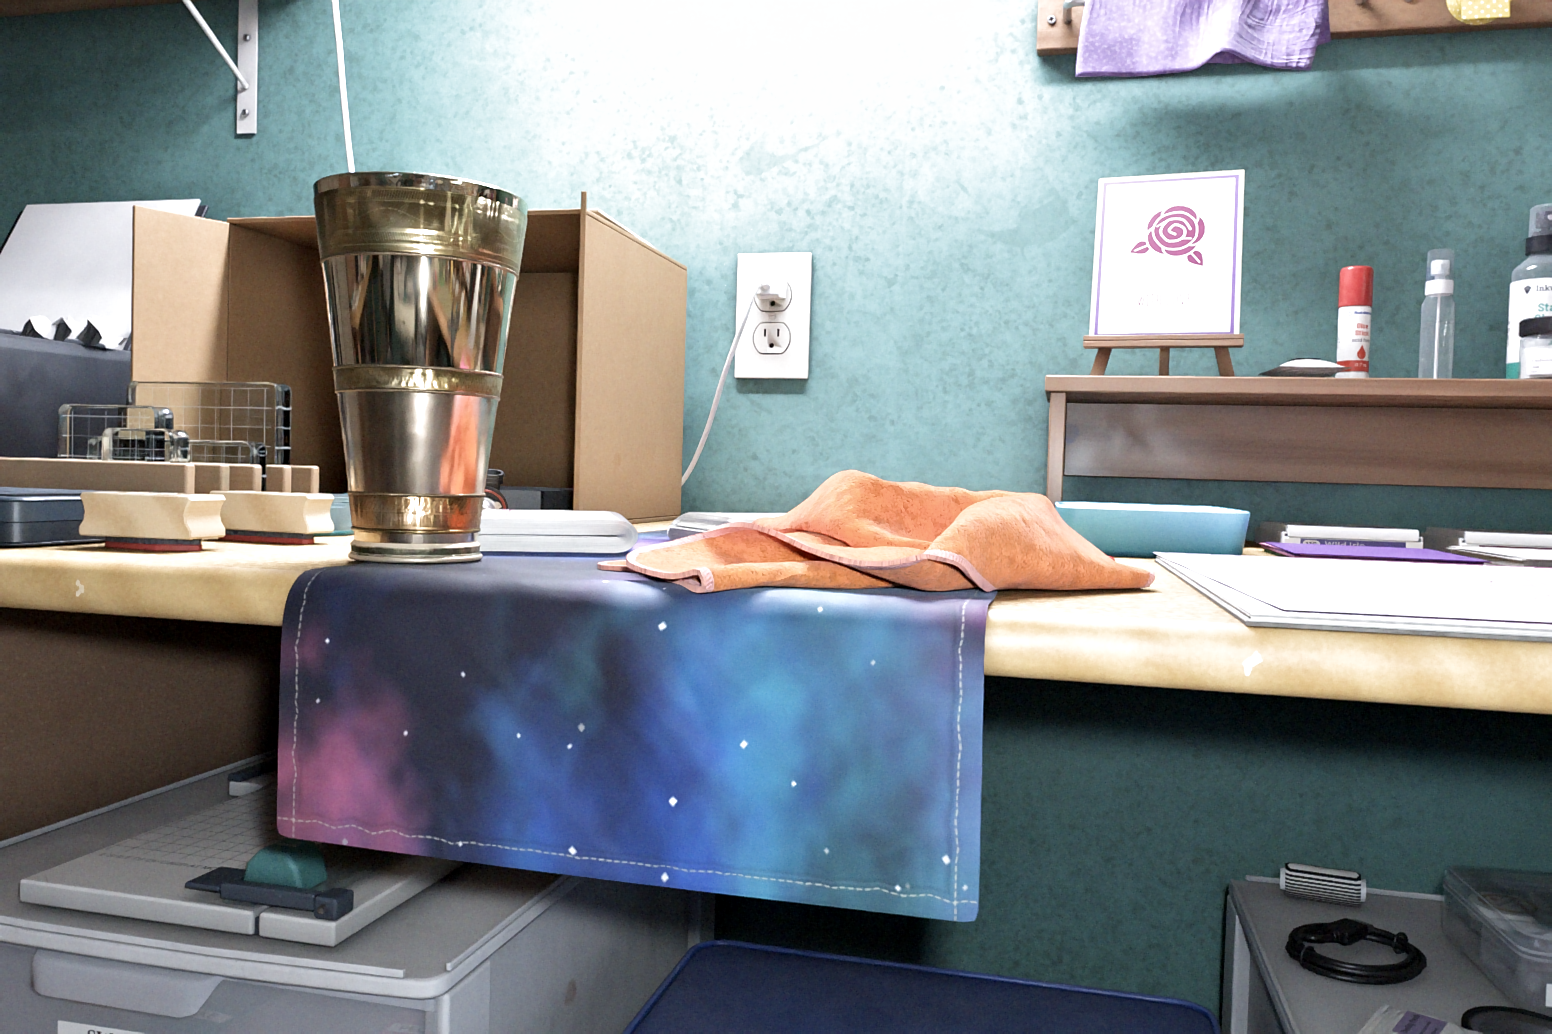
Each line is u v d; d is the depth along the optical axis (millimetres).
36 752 744
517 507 886
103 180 1242
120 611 467
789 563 421
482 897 643
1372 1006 623
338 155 1173
